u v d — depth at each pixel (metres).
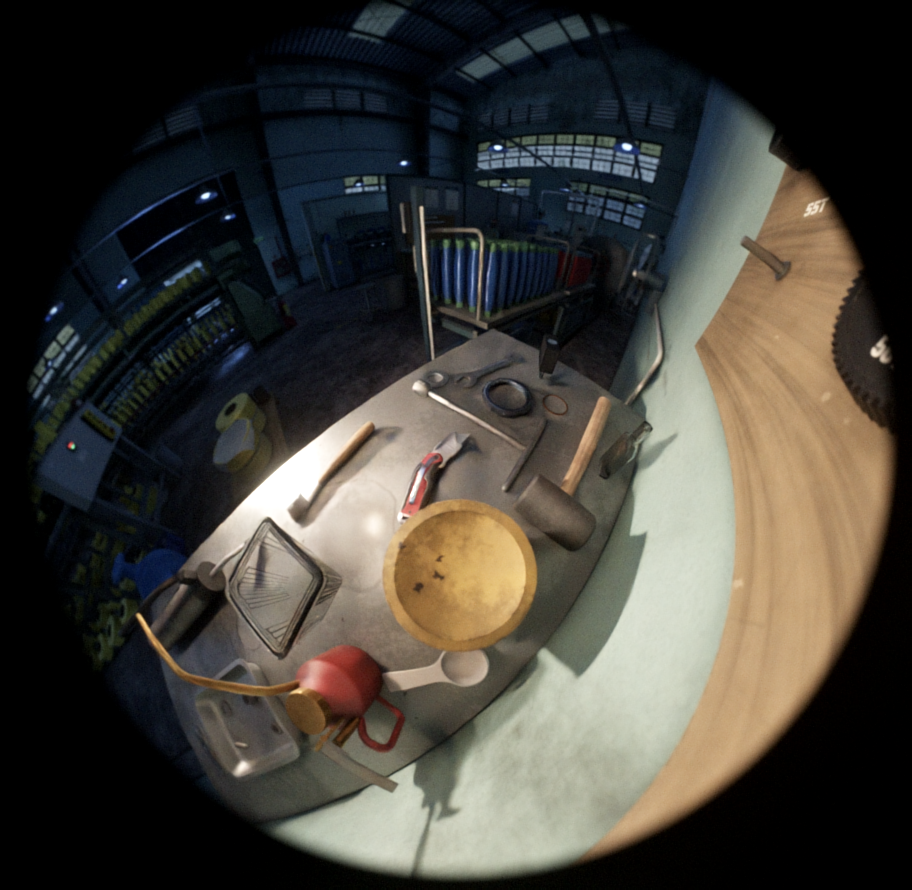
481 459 0.310
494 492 0.280
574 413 0.367
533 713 0.079
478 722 0.099
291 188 2.695
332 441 0.325
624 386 0.894
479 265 0.724
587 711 0.053
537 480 0.229
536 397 0.389
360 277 4.383
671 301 0.532
